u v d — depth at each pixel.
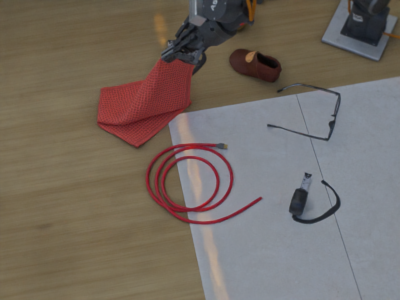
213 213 1.647
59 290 1.563
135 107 1.701
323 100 1.792
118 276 1.577
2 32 1.899
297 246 1.608
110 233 1.626
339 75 1.829
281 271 1.580
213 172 1.697
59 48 1.873
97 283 1.570
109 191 1.676
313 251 1.602
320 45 1.874
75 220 1.641
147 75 1.831
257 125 1.758
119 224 1.636
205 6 1.457
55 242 1.616
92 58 1.857
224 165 1.706
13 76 1.832
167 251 1.604
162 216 1.645
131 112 1.708
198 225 1.633
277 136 1.743
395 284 1.565
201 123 1.762
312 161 1.710
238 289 1.561
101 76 1.830
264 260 1.593
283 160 1.712
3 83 1.821
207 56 1.859
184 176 1.693
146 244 1.613
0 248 1.610
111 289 1.563
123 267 1.587
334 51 1.865
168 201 1.656
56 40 1.885
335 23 1.895
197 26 1.527
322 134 1.746
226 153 1.722
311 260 1.592
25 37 1.891
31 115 1.776
